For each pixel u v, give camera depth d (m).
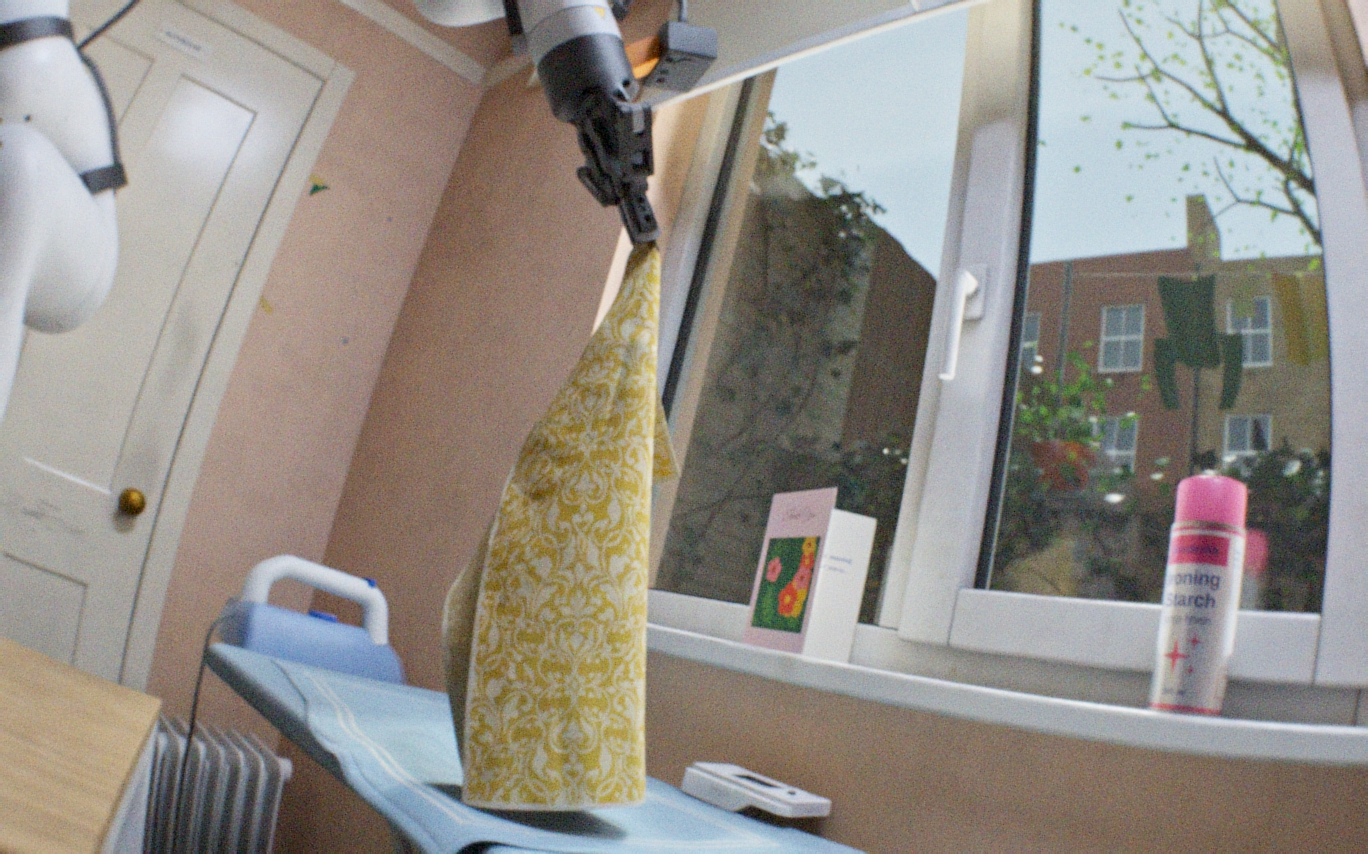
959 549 0.882
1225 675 0.605
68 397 1.359
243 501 1.634
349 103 1.789
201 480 1.570
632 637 0.592
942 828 0.712
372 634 1.133
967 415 0.929
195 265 1.541
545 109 1.750
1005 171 0.997
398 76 1.874
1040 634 0.790
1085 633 0.759
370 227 1.840
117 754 0.381
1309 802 0.501
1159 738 0.589
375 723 0.755
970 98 1.101
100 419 1.409
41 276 0.392
